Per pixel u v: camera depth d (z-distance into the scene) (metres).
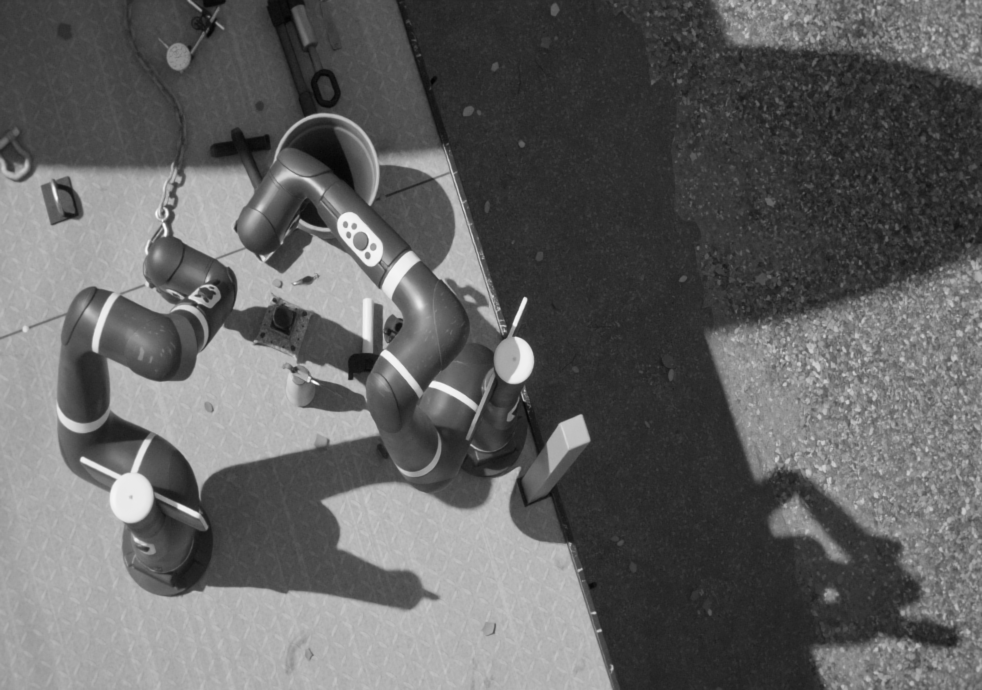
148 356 2.670
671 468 4.515
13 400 3.361
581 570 3.419
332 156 3.489
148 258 3.070
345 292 3.501
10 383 3.368
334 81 3.567
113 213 3.475
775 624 4.453
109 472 2.797
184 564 3.262
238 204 3.514
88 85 3.531
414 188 3.572
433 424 2.968
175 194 3.501
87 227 3.461
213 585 3.329
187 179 3.512
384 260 2.749
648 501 4.486
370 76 3.617
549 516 3.449
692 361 4.591
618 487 4.484
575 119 4.708
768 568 4.486
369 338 3.450
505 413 3.133
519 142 4.663
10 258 3.426
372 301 3.473
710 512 4.500
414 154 3.590
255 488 3.384
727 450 4.546
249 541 3.358
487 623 3.376
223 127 3.548
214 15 3.554
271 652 3.315
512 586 3.406
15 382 3.370
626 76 4.757
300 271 3.499
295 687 3.305
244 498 3.376
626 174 4.691
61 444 2.983
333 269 3.509
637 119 4.732
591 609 3.404
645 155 4.710
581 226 4.638
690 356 4.593
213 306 2.899
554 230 4.626
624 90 4.747
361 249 2.755
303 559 3.364
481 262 3.541
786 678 4.424
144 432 3.022
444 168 3.591
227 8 3.610
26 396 3.367
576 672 3.383
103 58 3.549
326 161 3.505
